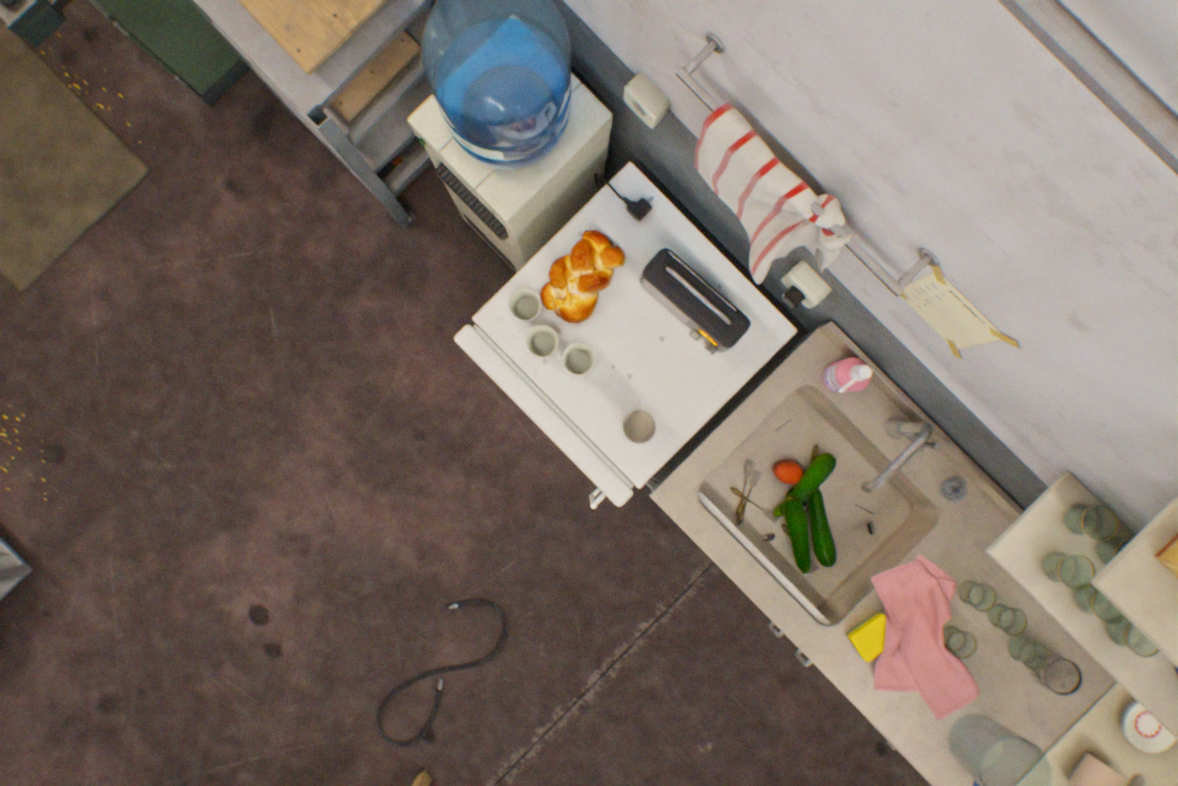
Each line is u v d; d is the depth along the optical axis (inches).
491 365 90.90
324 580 123.39
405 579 123.39
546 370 90.73
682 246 91.10
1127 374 52.85
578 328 90.86
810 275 80.24
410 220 124.67
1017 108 42.24
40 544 123.56
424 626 123.19
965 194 51.27
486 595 123.31
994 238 52.50
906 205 57.61
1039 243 49.35
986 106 43.87
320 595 123.33
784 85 58.07
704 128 62.33
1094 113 38.71
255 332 124.42
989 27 39.62
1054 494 70.31
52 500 123.74
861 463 96.95
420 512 123.66
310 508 123.69
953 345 68.69
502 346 90.80
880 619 87.22
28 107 125.24
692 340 90.81
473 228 122.67
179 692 122.95
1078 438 64.65
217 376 124.24
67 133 125.15
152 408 124.11
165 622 123.24
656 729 122.76
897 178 55.86
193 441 123.97
